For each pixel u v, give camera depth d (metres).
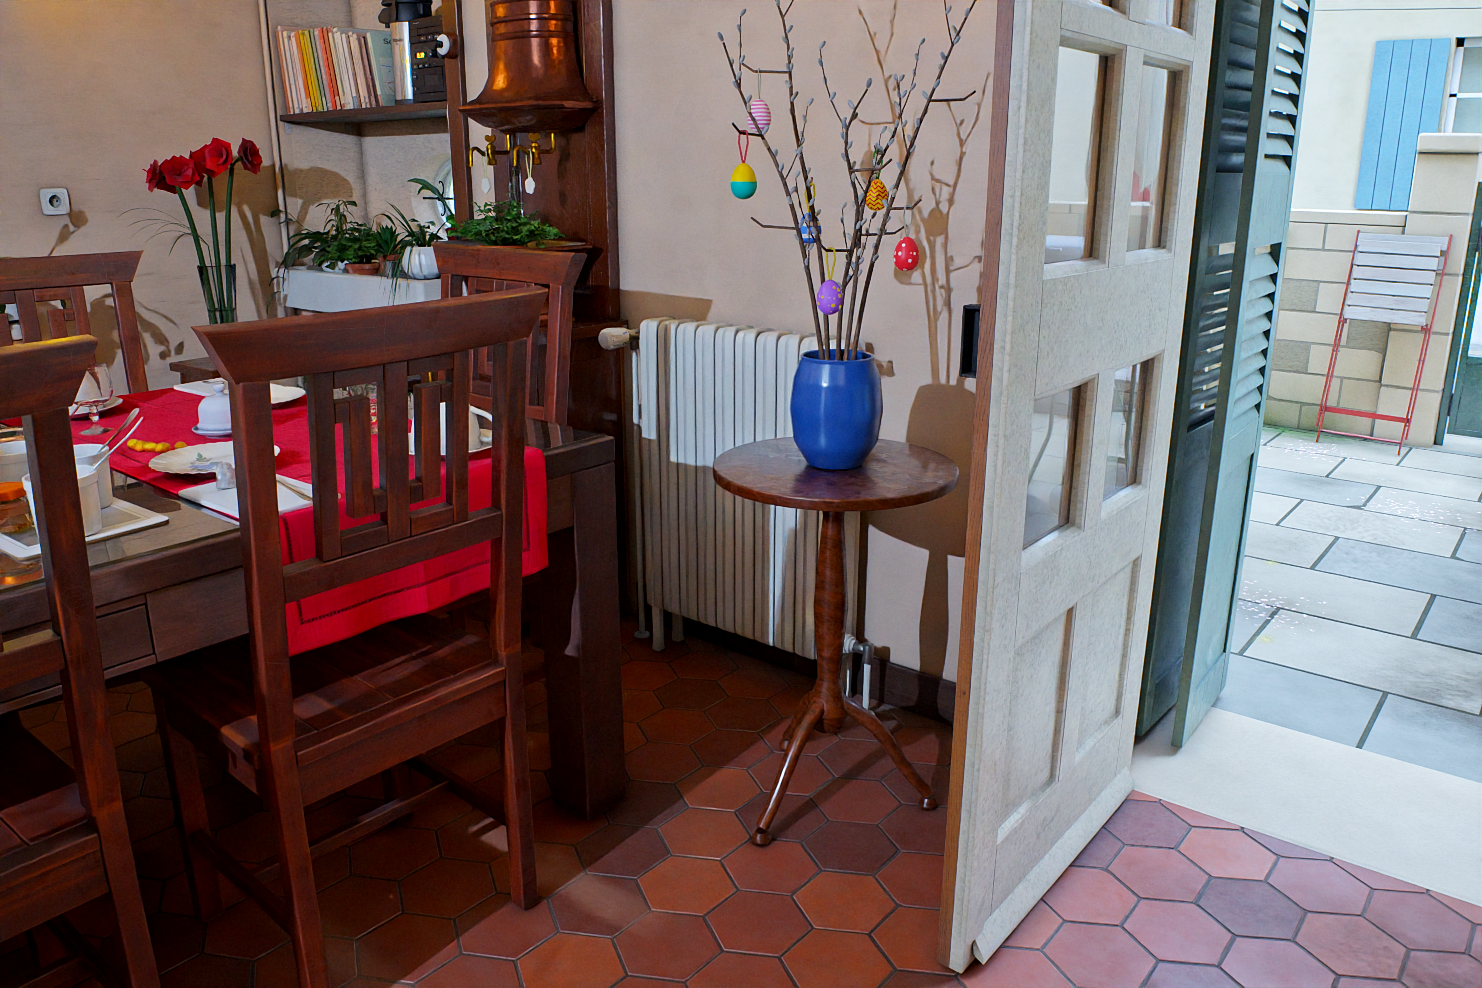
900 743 2.414
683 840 2.066
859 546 2.549
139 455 1.837
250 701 1.605
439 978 1.705
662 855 2.021
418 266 3.354
